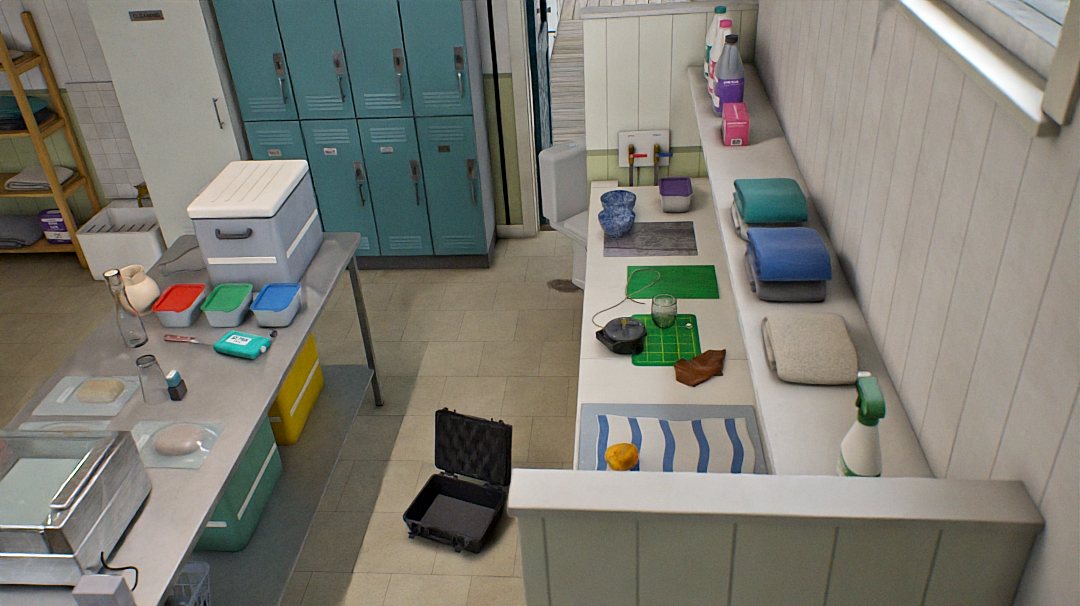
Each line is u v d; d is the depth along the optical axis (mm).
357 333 4671
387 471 3728
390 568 3276
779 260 2024
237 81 4657
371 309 4872
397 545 3369
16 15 5062
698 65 3636
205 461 2501
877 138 1878
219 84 4623
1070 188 1077
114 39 4551
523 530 1269
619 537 1256
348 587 3216
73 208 5722
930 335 1564
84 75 5215
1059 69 1082
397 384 4252
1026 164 1191
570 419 3929
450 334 4596
